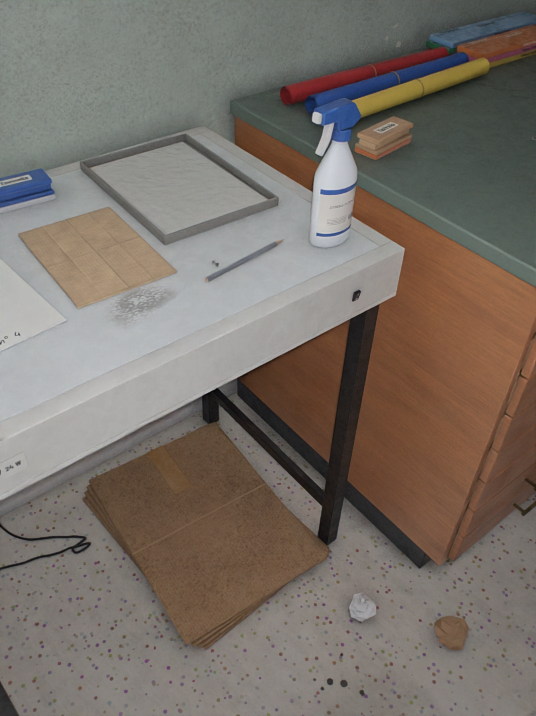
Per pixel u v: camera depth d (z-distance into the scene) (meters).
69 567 1.682
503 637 1.590
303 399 1.808
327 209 1.099
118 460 1.934
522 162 1.329
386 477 1.646
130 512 1.769
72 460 0.916
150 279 1.061
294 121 1.432
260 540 1.722
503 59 1.733
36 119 1.271
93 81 1.301
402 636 1.583
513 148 1.375
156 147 1.395
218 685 1.486
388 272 1.167
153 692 1.470
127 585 1.652
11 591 1.629
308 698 1.472
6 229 1.159
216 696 1.469
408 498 1.608
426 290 1.281
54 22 1.196
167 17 1.326
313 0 1.526
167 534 1.725
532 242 1.114
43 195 1.220
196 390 1.005
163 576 1.638
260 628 1.585
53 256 1.097
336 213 1.108
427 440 1.462
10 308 0.998
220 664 1.520
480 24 1.847
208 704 1.456
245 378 2.027
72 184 1.281
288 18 1.509
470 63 1.618
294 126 1.414
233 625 1.579
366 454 1.674
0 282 1.044
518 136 1.418
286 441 2.005
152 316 1.000
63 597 1.623
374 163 1.303
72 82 1.276
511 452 1.400
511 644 1.578
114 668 1.504
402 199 1.215
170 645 1.547
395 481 1.622
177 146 1.407
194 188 1.279
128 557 1.708
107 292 1.032
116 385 0.892
